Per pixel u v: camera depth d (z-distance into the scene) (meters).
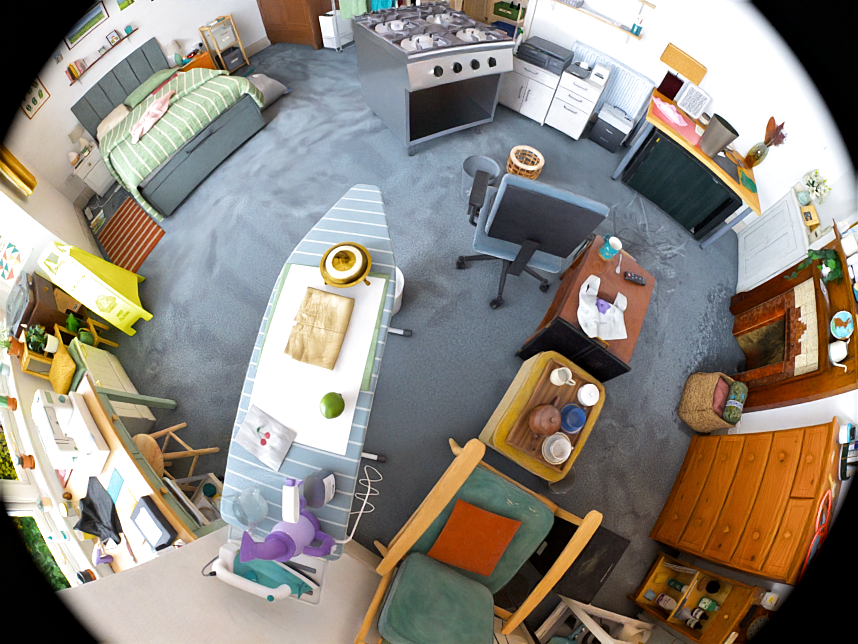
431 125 2.079
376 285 0.880
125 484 0.775
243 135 2.186
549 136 2.362
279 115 2.412
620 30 1.528
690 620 0.769
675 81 1.522
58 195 1.652
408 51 1.319
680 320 1.842
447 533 1.051
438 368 1.713
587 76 1.811
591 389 1.204
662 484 1.484
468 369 1.715
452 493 0.982
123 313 1.545
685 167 1.671
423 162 2.188
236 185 2.122
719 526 0.918
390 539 1.412
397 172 2.149
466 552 1.009
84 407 0.827
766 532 0.604
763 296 1.506
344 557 1.199
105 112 1.736
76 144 1.640
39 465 0.633
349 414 0.768
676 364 1.738
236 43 2.642
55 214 1.377
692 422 1.513
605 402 1.661
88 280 1.206
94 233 2.013
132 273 1.695
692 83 1.433
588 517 0.936
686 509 1.229
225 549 0.573
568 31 1.828
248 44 2.799
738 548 0.706
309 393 0.781
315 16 2.449
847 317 0.617
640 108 1.945
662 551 1.327
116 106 1.820
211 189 2.118
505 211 1.105
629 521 1.420
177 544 0.701
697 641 0.541
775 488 0.704
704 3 0.792
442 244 1.958
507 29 2.824
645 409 1.644
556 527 1.301
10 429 0.594
